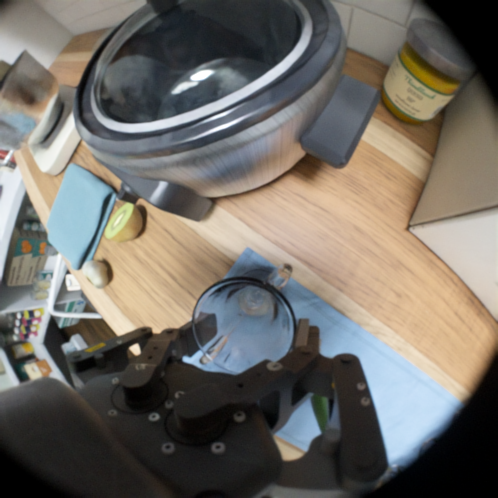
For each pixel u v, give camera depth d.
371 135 0.192
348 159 0.106
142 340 0.110
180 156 0.107
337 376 0.054
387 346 0.160
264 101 0.084
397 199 0.177
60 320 1.341
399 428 0.123
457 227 0.094
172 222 0.266
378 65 0.188
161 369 0.072
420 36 0.075
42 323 1.093
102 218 0.301
